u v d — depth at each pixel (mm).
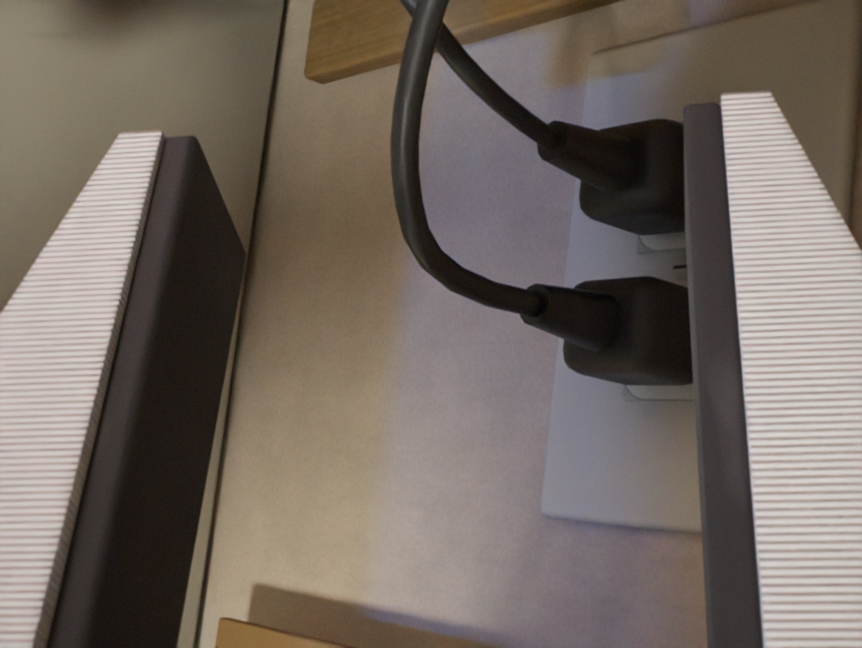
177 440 74
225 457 516
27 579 63
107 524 65
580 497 369
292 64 530
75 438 67
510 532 395
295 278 502
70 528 65
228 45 517
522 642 384
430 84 462
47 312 72
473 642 399
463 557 408
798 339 64
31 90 467
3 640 61
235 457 510
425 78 284
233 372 522
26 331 72
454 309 432
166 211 76
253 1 525
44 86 470
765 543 58
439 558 416
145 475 69
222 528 508
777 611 57
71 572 64
